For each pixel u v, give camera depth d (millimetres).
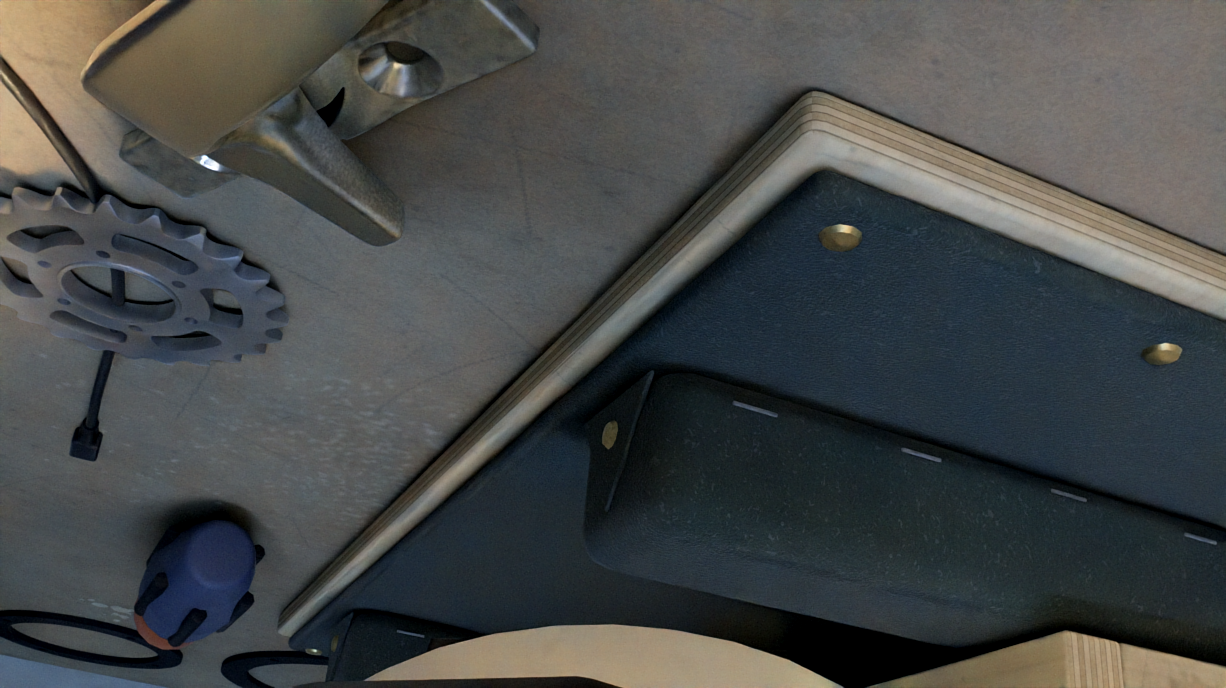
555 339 271
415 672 113
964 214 198
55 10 191
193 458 360
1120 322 210
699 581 248
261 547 402
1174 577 268
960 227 196
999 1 170
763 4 175
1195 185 201
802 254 202
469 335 274
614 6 179
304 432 334
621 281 240
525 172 217
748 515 228
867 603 250
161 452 359
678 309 224
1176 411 238
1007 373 231
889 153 189
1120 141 193
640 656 110
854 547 236
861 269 204
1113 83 182
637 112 199
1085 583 256
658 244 227
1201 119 187
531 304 259
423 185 224
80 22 193
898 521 241
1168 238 210
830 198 188
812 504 234
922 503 246
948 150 195
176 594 383
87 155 226
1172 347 215
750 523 228
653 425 233
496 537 344
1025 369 229
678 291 228
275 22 150
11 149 227
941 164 192
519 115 203
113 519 422
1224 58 175
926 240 195
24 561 485
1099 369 226
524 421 287
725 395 238
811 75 187
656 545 231
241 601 392
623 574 363
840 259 202
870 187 191
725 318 223
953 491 251
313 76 185
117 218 234
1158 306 209
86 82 159
